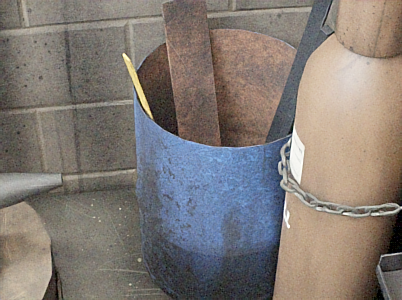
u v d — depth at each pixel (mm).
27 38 1652
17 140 1827
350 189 1182
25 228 1196
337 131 1123
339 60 1100
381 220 1242
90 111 1803
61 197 1957
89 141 1860
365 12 1033
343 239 1253
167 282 1719
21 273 1138
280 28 1729
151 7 1647
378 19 1033
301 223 1279
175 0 1582
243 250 1589
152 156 1514
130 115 1828
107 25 1662
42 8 1610
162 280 1733
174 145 1446
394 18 1033
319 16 1531
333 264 1295
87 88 1760
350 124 1109
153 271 1747
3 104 1754
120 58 1721
